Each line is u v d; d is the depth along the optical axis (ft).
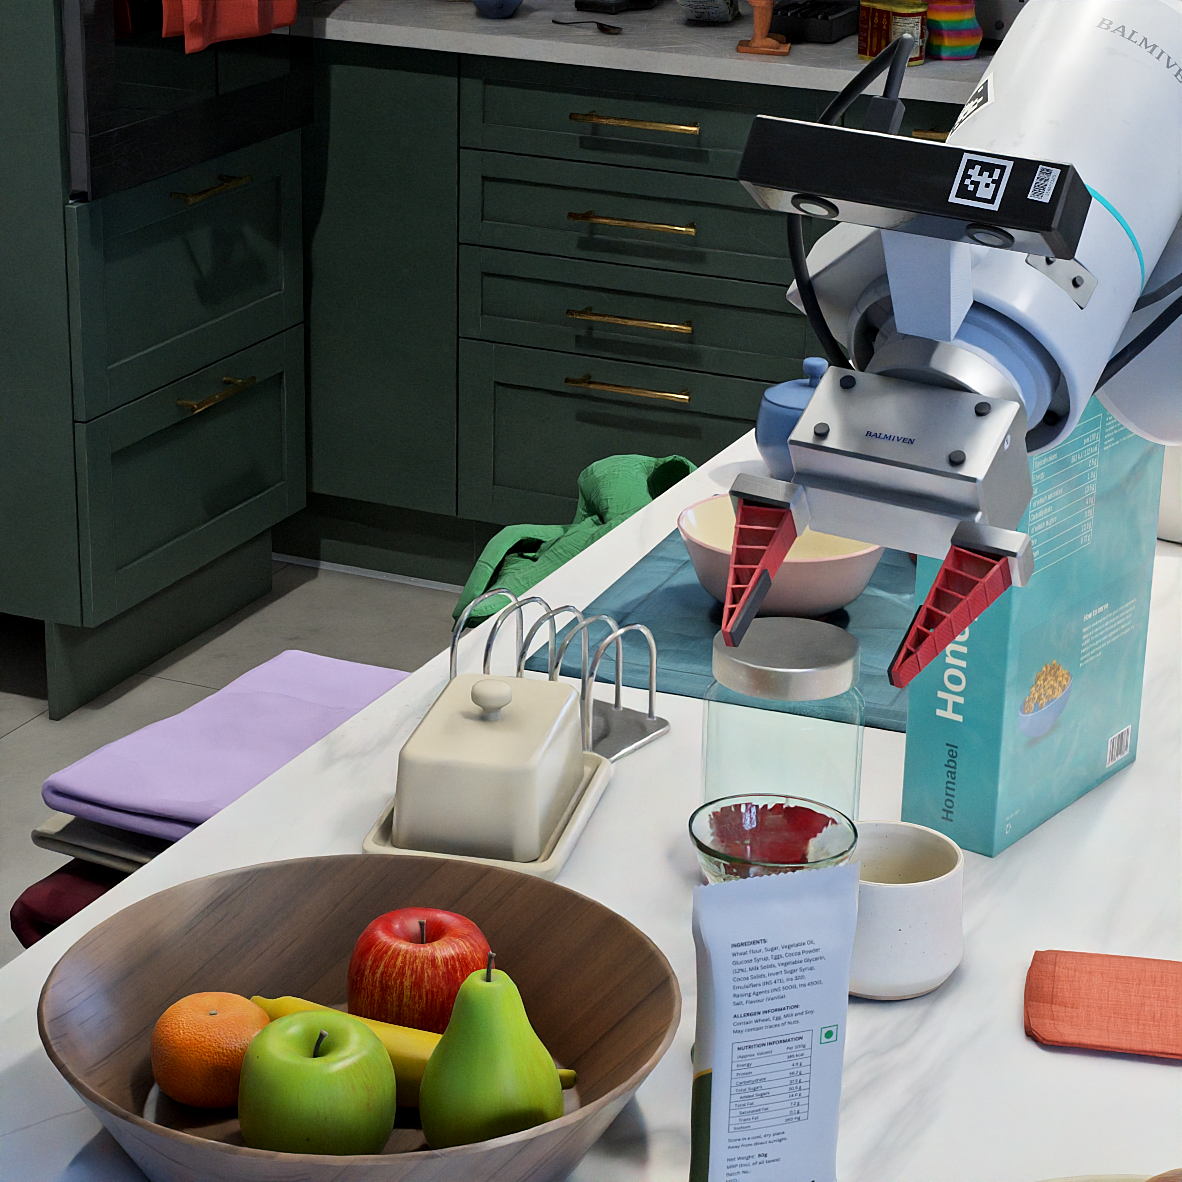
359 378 14.988
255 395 14.498
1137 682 5.942
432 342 14.743
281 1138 4.339
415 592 15.388
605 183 14.071
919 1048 4.885
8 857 12.325
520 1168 4.216
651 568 7.023
